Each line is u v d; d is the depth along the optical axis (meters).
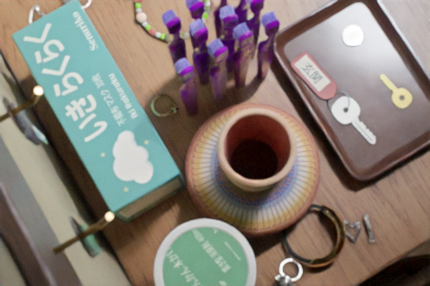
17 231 0.377
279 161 0.698
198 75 0.753
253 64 0.799
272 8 0.809
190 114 0.775
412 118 0.781
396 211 0.771
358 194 0.774
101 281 0.604
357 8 0.802
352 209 0.771
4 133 0.560
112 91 0.688
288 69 0.782
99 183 0.674
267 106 0.753
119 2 0.812
